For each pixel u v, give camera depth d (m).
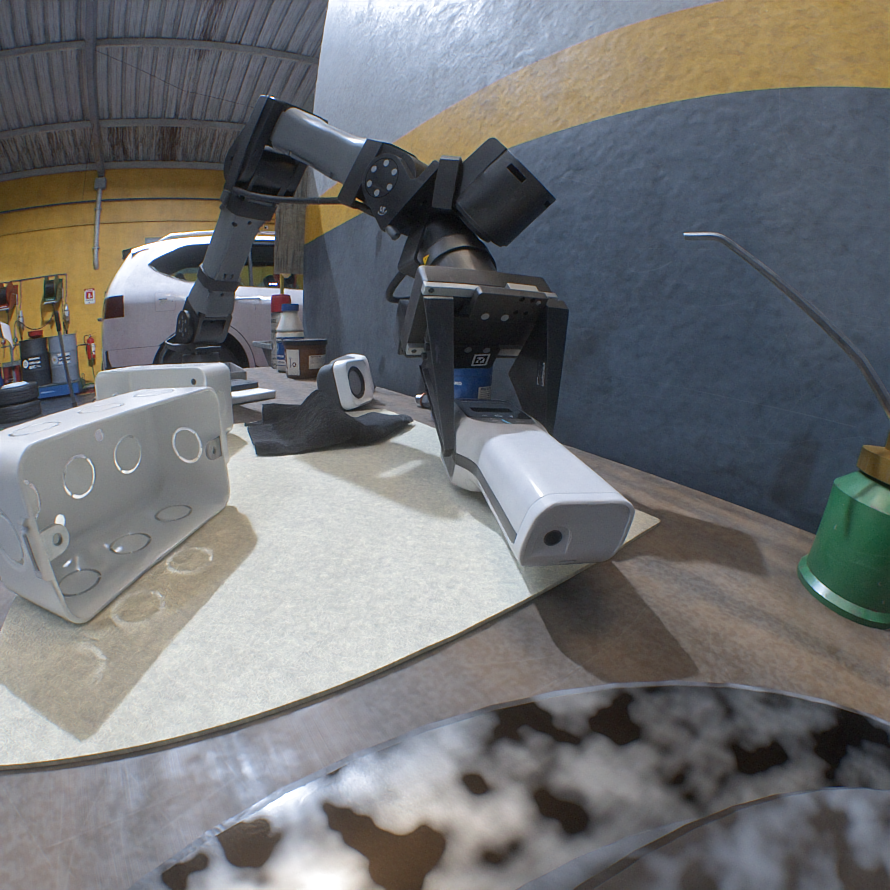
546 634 0.158
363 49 0.680
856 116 0.137
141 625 0.136
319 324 1.053
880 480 0.141
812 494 0.246
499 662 0.142
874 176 0.148
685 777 0.073
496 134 0.447
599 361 0.403
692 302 0.308
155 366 0.361
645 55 0.260
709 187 0.266
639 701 0.100
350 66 0.740
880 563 0.131
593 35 0.292
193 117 4.967
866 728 0.068
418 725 0.114
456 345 0.284
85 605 0.136
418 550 0.214
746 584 0.185
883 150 0.132
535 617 0.168
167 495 0.249
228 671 0.123
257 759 0.095
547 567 0.202
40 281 5.239
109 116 4.138
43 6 1.490
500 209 0.271
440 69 0.500
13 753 0.065
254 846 0.057
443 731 0.093
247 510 0.246
